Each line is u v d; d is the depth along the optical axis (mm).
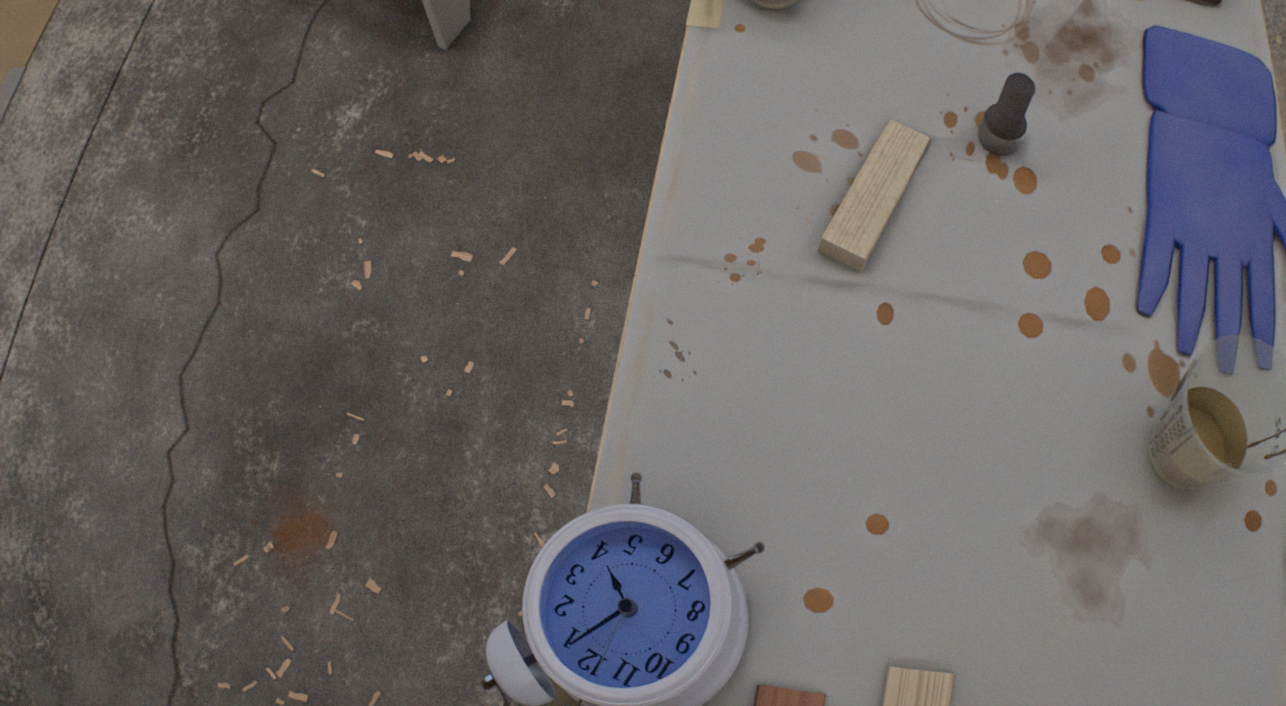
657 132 1637
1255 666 566
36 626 1395
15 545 1442
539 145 1638
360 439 1484
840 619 595
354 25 1745
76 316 1575
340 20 1751
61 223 1640
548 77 1683
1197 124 693
